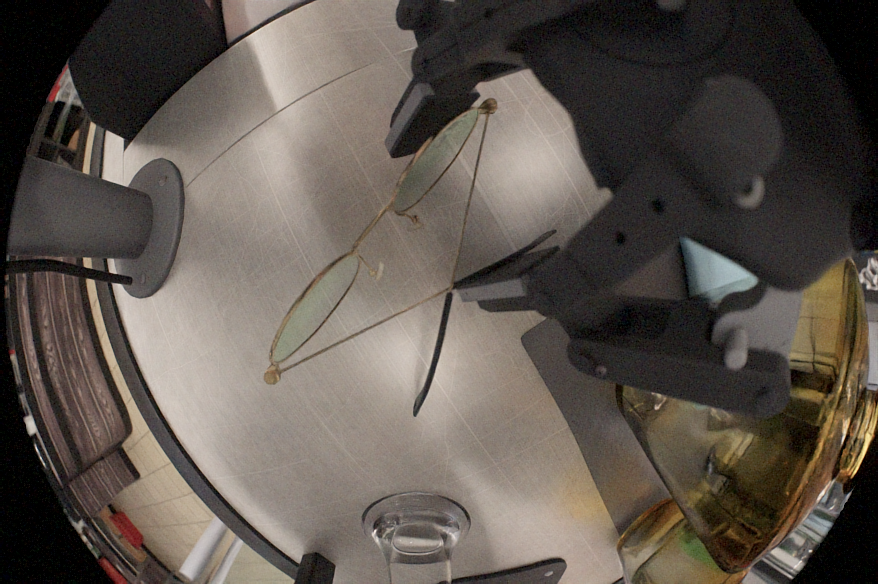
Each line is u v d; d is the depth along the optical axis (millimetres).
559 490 139
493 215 125
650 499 157
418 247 121
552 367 132
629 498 151
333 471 118
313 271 114
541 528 140
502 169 125
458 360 125
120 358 88
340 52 109
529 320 130
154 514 673
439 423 126
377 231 118
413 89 67
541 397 133
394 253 119
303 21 102
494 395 129
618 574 170
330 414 118
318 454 117
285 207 111
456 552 132
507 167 125
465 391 127
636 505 154
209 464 105
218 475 106
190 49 71
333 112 111
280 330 72
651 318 63
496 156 124
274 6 96
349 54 110
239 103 101
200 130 98
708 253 137
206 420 106
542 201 128
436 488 127
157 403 98
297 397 115
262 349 112
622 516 152
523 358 130
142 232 82
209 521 792
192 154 98
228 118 101
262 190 108
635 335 70
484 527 133
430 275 122
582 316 66
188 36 60
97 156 68
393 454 123
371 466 121
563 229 131
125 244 71
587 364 63
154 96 76
